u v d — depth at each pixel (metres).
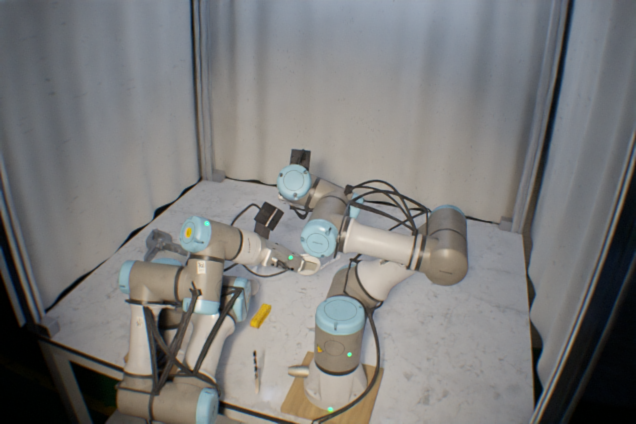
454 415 0.957
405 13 1.477
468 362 1.093
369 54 1.567
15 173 1.011
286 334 1.162
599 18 0.974
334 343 0.882
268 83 1.701
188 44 1.638
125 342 1.098
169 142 1.635
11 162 0.994
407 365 1.084
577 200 1.013
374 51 1.555
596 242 0.837
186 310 0.820
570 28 1.299
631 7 0.770
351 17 1.522
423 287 1.345
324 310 0.899
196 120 1.803
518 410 0.964
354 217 0.926
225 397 0.980
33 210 1.092
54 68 1.071
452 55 1.487
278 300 1.273
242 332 1.159
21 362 1.917
